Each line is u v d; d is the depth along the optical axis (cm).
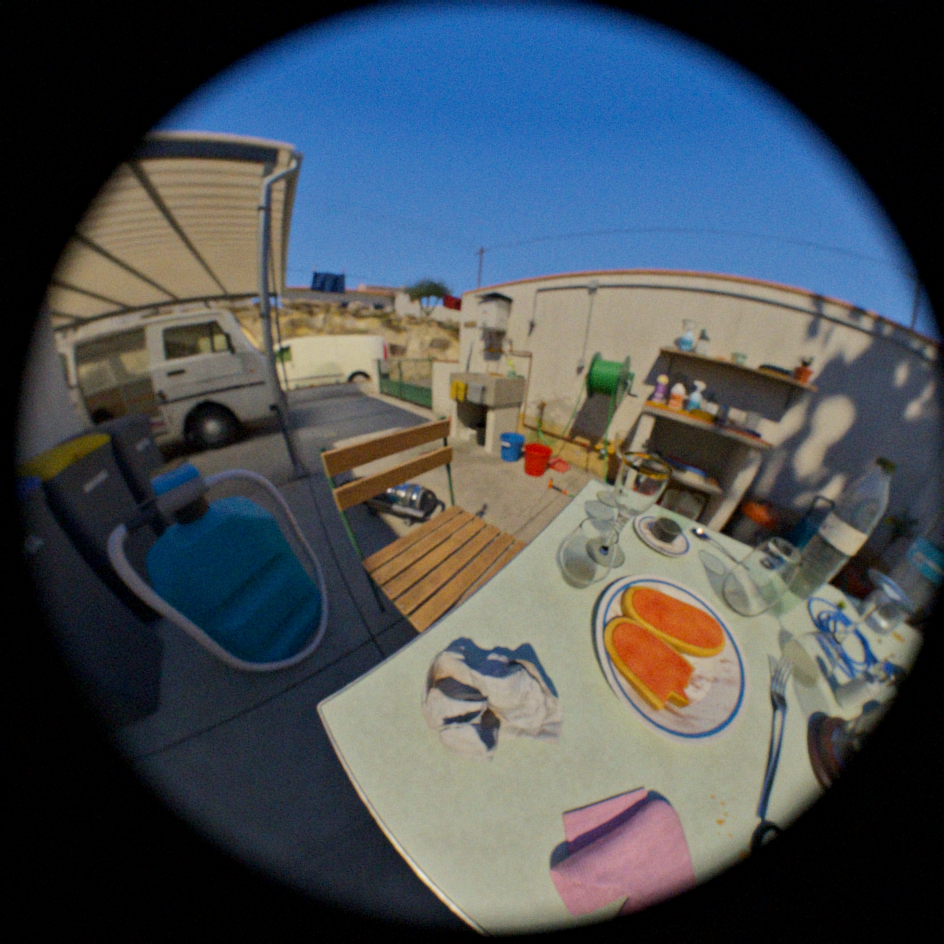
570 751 10.5
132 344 113.1
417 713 13.1
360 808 21.0
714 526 114.9
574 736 11.6
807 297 54.0
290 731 33.6
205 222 77.8
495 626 21.7
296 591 60.3
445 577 57.6
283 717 36.4
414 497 125.0
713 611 19.0
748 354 97.2
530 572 28.9
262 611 46.4
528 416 256.4
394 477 62.1
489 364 273.7
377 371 550.7
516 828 5.5
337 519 130.3
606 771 8.5
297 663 54.0
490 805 7.1
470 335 280.6
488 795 7.7
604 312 162.2
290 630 57.2
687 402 139.5
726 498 106.5
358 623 75.1
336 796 22.0
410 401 460.2
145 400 158.2
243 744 23.5
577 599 24.9
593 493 48.7
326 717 11.0
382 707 13.0
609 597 23.1
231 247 133.7
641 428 139.2
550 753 10.5
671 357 137.6
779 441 94.9
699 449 141.4
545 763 9.8
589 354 185.2
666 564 29.3
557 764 9.7
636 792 6.4
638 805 5.4
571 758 10.0
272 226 132.0
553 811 6.4
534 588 26.5
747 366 91.2
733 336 100.9
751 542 97.6
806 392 73.5
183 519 29.0
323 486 161.8
